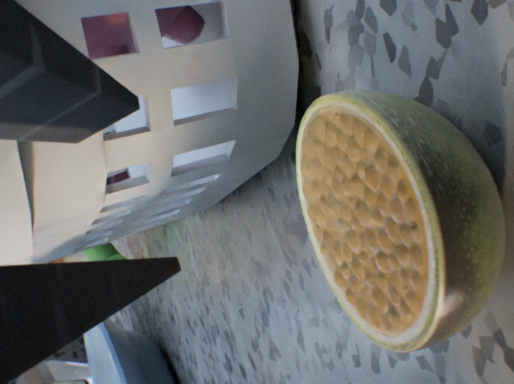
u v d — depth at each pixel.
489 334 0.131
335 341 0.190
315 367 0.206
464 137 0.113
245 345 0.258
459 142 0.110
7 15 0.080
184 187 0.183
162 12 0.177
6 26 0.080
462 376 0.142
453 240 0.105
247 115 0.164
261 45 0.159
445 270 0.105
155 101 0.151
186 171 0.168
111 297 0.077
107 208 0.177
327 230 0.134
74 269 0.075
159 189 0.172
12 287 0.068
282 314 0.220
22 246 0.153
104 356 0.431
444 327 0.111
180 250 0.308
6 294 0.067
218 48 0.154
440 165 0.106
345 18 0.150
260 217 0.218
